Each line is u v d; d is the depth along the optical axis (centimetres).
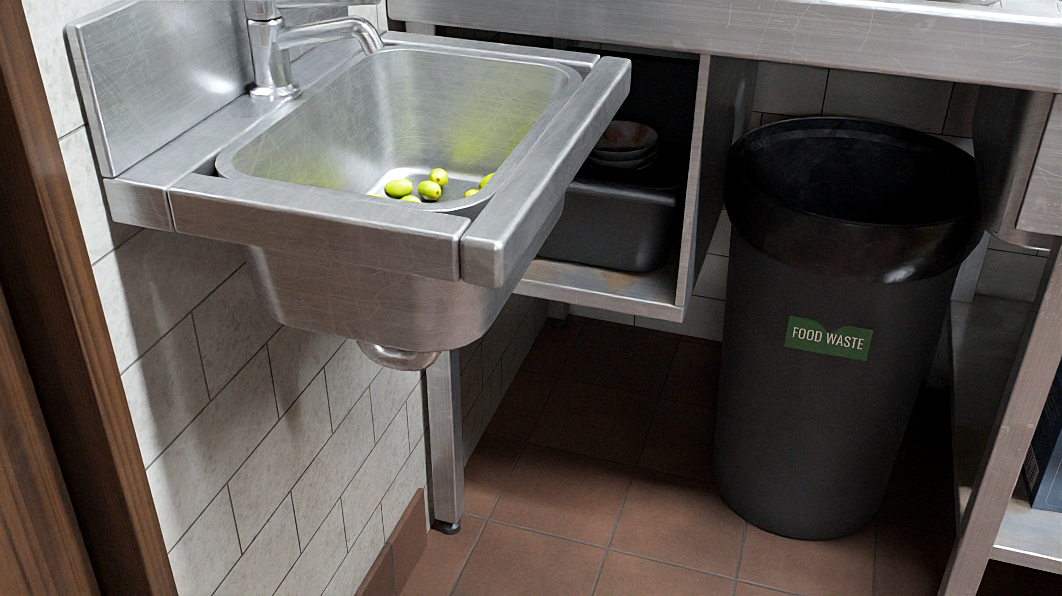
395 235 67.5
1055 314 110.1
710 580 152.8
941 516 164.5
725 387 157.4
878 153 153.9
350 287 76.0
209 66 81.4
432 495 159.5
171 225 73.4
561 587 151.5
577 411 186.6
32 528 78.8
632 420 184.5
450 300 75.0
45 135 67.0
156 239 81.0
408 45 98.6
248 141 79.2
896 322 135.3
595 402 188.9
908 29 97.3
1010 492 123.6
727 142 141.8
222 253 90.4
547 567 154.8
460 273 68.0
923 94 168.2
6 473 75.1
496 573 153.7
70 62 68.6
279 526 110.5
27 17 64.3
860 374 139.9
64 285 71.3
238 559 102.9
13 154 66.2
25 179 67.0
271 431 105.0
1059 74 95.1
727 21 102.2
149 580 87.7
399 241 67.6
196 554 95.0
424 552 157.1
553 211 92.7
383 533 141.6
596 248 130.8
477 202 70.8
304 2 81.4
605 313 211.0
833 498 154.1
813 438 147.5
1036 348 112.8
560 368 197.8
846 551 157.9
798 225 129.1
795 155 155.4
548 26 108.4
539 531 161.1
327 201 70.2
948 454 177.3
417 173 102.6
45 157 67.4
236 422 97.9
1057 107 97.5
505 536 160.1
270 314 81.3
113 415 79.0
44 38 66.0
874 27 98.1
